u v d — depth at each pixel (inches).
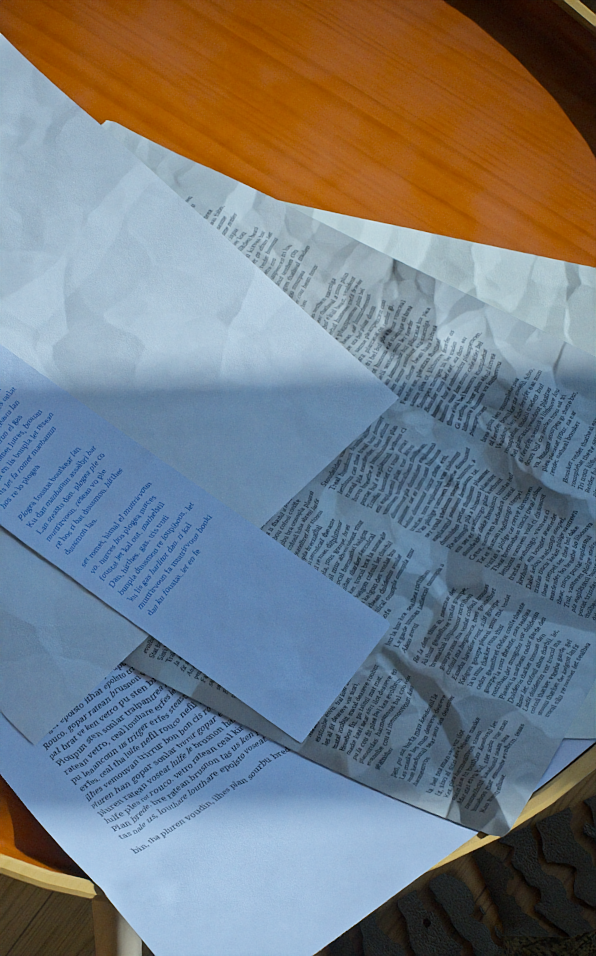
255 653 40.80
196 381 42.14
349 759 40.21
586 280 42.70
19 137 43.58
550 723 40.04
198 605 41.01
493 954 56.50
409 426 41.93
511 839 57.25
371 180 43.31
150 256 42.78
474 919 56.73
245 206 43.07
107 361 42.25
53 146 43.48
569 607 40.97
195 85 43.87
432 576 41.12
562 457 41.76
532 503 41.52
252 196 43.13
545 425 41.93
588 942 56.55
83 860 39.39
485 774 39.78
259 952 38.35
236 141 43.55
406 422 41.95
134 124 43.67
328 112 43.69
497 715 40.25
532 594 41.05
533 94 43.76
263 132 43.59
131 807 39.96
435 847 39.16
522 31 44.12
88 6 44.35
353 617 40.94
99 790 40.13
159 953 38.38
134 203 43.08
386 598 41.03
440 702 40.47
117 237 42.90
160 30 44.19
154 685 40.73
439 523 41.41
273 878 39.11
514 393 42.10
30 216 43.08
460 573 41.15
